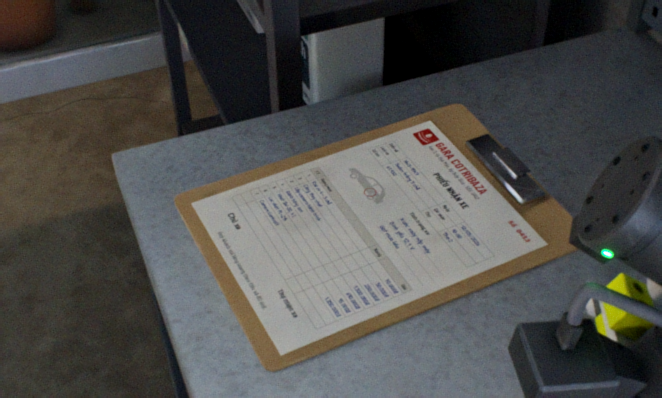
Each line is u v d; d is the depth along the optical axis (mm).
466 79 1037
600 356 478
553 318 794
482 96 1015
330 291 813
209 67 1739
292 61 1161
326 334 779
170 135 2379
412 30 1907
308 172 924
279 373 757
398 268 831
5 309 1975
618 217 437
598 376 469
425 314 799
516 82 1032
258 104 1657
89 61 2499
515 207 886
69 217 2171
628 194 443
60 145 2357
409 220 874
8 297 1999
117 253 2087
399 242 854
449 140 958
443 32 1767
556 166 932
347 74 1589
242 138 970
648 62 1056
